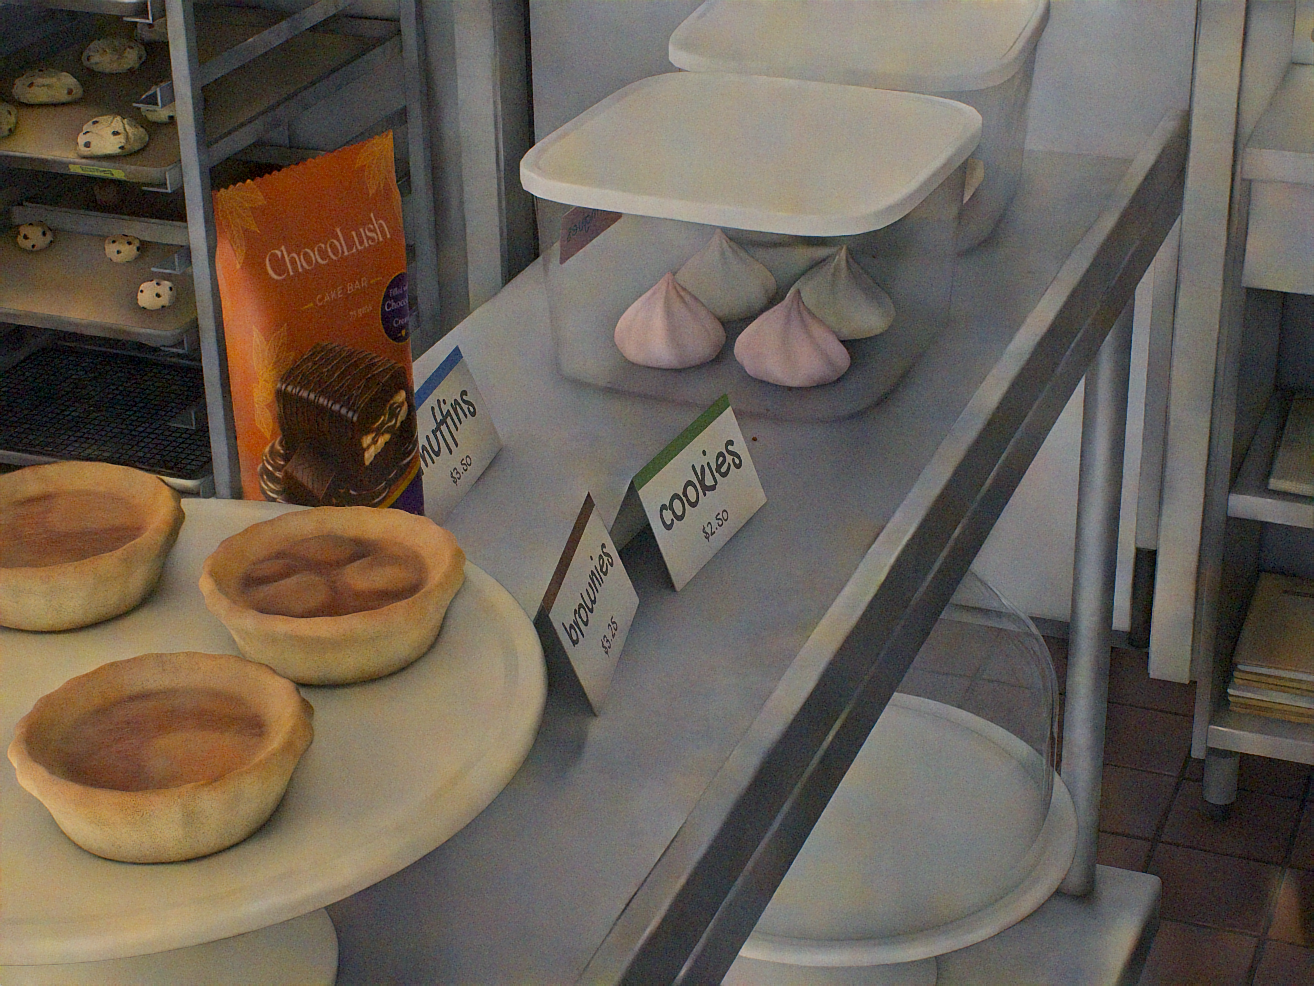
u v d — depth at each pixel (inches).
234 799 24.44
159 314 125.75
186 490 126.09
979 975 59.06
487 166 142.83
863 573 35.78
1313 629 127.57
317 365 32.25
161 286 125.83
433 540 28.94
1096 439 56.58
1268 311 123.56
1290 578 132.56
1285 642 126.37
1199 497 135.23
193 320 122.85
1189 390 132.92
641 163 43.78
